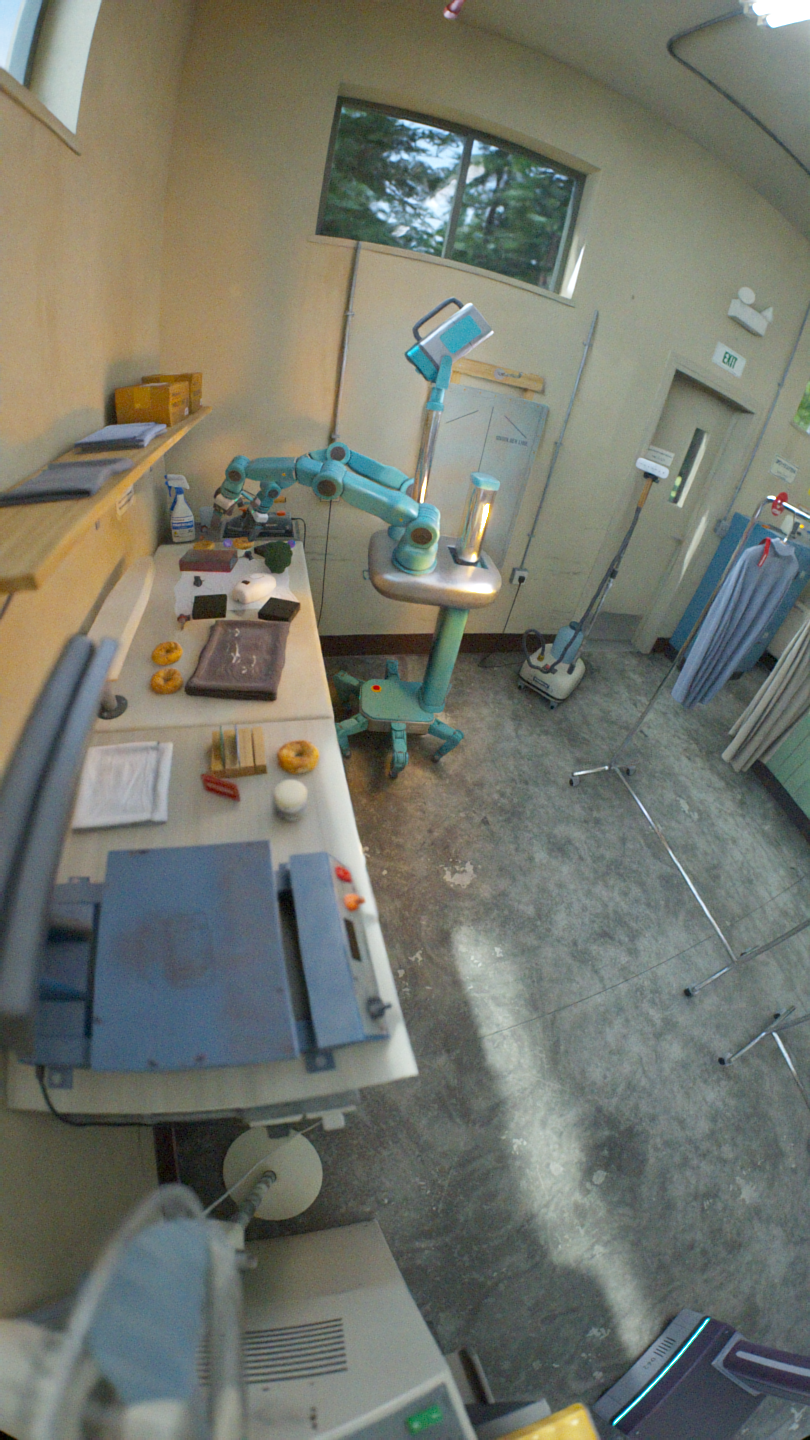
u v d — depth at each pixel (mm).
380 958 647
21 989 150
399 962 1422
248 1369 182
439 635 1784
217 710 991
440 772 2125
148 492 1453
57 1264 247
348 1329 283
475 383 1757
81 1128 496
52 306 537
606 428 2035
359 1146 948
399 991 1343
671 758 2480
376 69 685
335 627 2527
